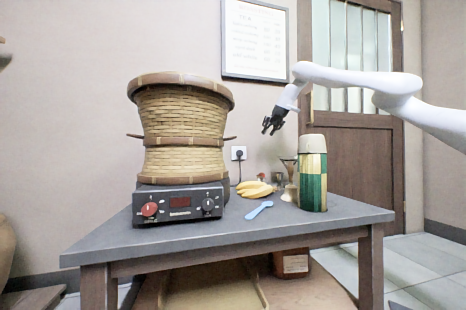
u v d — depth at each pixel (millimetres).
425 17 1171
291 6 934
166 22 770
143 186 380
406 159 1148
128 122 728
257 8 862
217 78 826
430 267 813
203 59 810
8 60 629
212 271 631
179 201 348
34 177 646
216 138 472
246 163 860
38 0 653
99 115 701
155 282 585
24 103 640
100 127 701
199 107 405
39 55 653
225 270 636
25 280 636
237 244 357
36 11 651
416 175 1171
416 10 1185
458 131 372
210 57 819
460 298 640
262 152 883
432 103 1138
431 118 414
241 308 480
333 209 452
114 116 714
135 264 308
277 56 888
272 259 605
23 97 639
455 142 384
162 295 503
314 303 500
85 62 690
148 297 524
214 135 458
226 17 821
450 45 1055
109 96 710
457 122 373
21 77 638
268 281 587
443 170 1089
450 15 1055
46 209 654
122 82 723
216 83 404
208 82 390
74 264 260
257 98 878
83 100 687
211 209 346
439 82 1105
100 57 704
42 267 649
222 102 463
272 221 375
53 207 660
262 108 885
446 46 1073
